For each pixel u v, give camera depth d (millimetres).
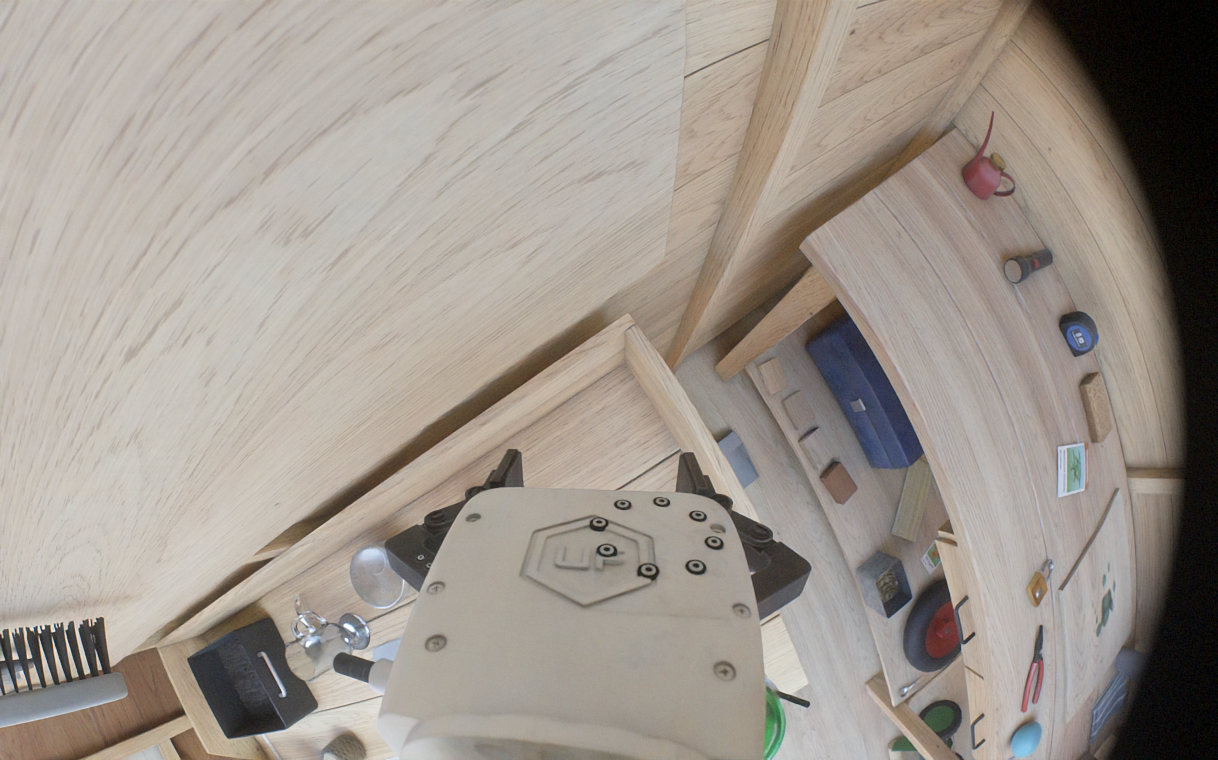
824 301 464
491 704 69
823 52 107
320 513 576
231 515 249
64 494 116
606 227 175
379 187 97
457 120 88
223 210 76
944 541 363
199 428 146
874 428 723
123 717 549
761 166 231
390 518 615
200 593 403
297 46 51
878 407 679
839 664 926
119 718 539
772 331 686
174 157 57
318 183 86
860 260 357
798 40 111
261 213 84
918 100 224
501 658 79
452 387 264
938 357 308
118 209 57
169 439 139
